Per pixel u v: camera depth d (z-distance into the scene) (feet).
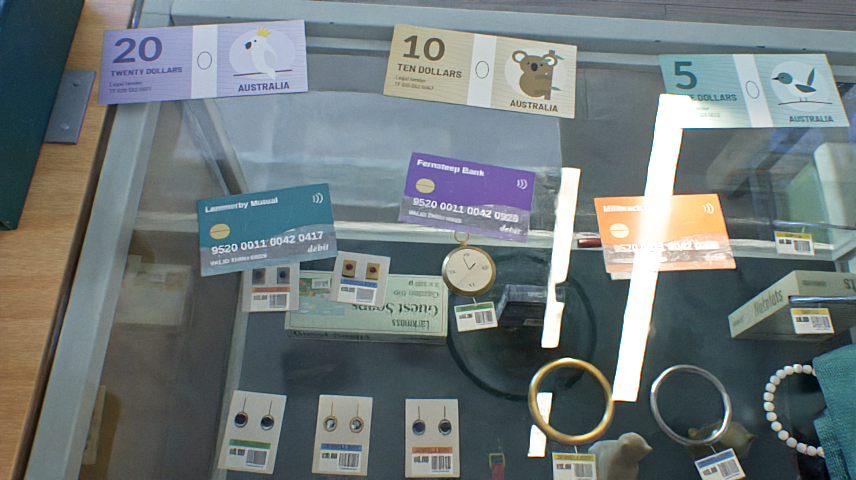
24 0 1.443
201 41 1.680
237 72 1.648
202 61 1.656
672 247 1.517
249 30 1.701
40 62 1.516
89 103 1.596
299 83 1.644
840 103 1.700
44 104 1.541
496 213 1.529
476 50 1.710
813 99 1.701
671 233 1.530
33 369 1.344
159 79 1.629
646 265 1.499
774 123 1.666
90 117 1.581
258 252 1.467
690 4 5.798
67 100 1.585
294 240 1.482
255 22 1.712
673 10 5.761
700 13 5.763
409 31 1.724
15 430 1.297
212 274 1.442
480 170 1.571
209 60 1.659
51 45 1.559
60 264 1.434
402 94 1.646
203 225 1.483
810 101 1.698
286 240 1.481
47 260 1.436
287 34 1.702
